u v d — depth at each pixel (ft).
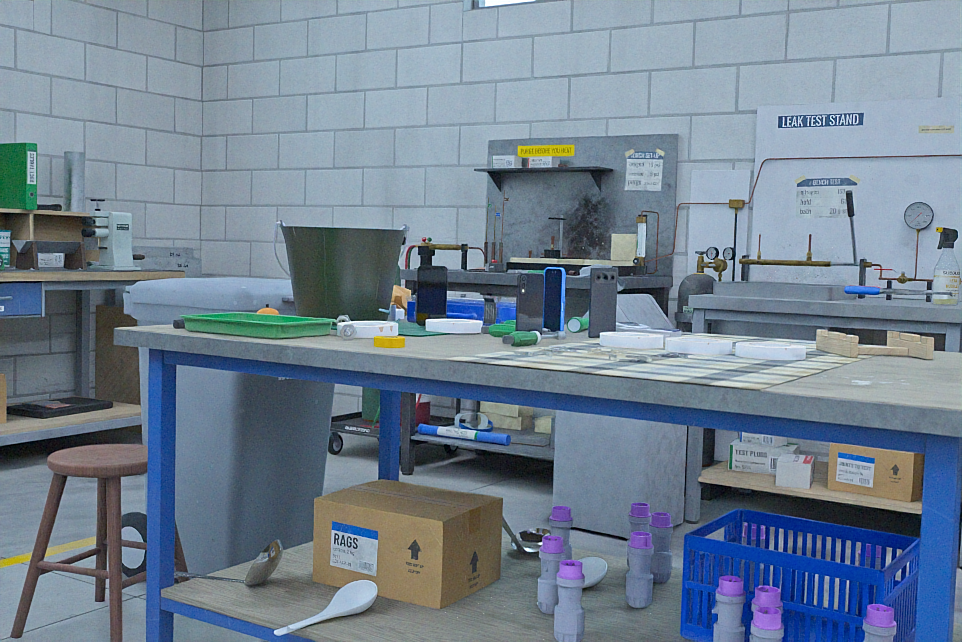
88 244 16.108
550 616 7.718
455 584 7.941
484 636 7.283
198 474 10.010
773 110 14.596
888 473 12.239
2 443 14.848
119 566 8.609
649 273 15.433
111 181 18.945
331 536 8.233
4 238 16.570
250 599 7.898
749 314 12.743
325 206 19.038
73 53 18.147
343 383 7.058
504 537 9.791
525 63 16.756
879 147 13.877
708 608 7.691
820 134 14.272
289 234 8.642
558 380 5.980
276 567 8.278
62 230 18.034
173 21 19.892
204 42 20.492
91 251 18.253
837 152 14.162
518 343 7.344
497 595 8.151
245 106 19.981
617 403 6.001
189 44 20.240
